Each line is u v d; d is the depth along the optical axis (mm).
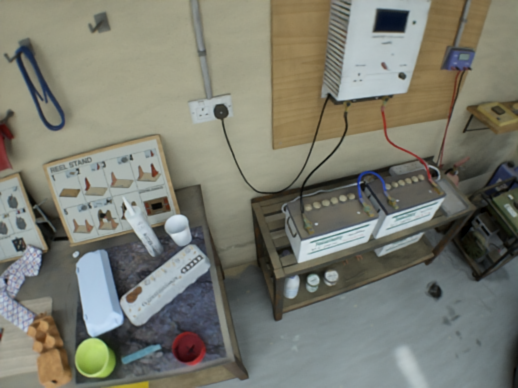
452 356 1298
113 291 765
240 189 1242
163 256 894
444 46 948
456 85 1127
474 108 1266
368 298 1587
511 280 1571
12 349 634
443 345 1351
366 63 793
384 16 686
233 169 1142
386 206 1040
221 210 1308
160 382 1099
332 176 1373
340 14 707
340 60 785
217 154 1060
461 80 1112
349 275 1544
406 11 686
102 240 937
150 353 682
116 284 821
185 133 948
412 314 1499
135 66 727
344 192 1093
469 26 895
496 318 1408
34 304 746
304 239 959
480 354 1275
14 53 554
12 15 492
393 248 1603
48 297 769
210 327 738
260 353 1393
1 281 765
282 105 964
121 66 712
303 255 1051
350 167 1364
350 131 1156
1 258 840
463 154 1627
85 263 803
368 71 817
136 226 759
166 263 800
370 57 781
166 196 955
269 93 933
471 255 1644
